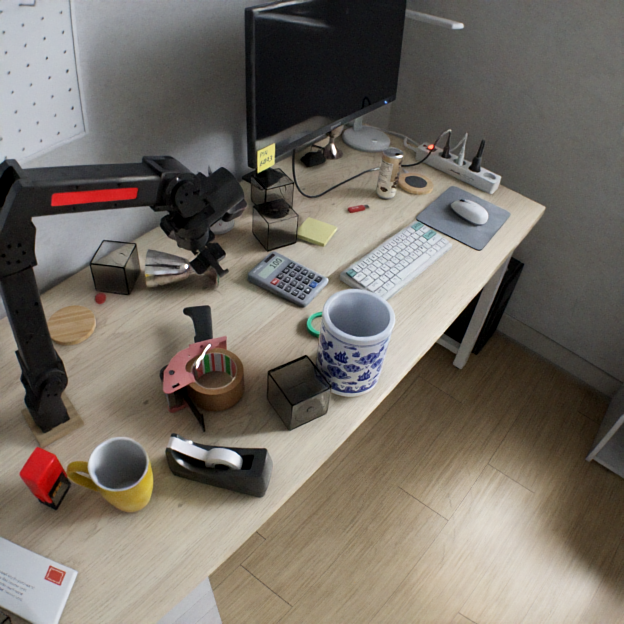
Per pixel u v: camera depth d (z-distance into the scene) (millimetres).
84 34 888
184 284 1141
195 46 1115
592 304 1795
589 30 1324
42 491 706
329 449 883
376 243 1290
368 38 1167
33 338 721
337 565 1420
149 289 1122
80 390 924
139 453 757
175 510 782
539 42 1456
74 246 1138
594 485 1626
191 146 1272
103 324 1042
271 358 1015
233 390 895
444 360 2004
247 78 958
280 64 990
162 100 1127
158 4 978
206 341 952
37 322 711
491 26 1530
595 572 1384
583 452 1725
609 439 1719
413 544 1477
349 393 951
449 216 1393
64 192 630
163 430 883
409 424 1788
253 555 1426
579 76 1428
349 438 1735
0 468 790
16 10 728
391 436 1750
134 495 709
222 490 814
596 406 1876
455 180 1538
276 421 916
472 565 1428
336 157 1565
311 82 1088
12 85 804
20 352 753
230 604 1313
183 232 822
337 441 896
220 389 887
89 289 1109
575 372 1972
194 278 1157
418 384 1915
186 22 1058
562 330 1938
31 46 792
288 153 1600
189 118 1219
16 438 836
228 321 1075
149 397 929
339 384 938
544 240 1810
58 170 641
